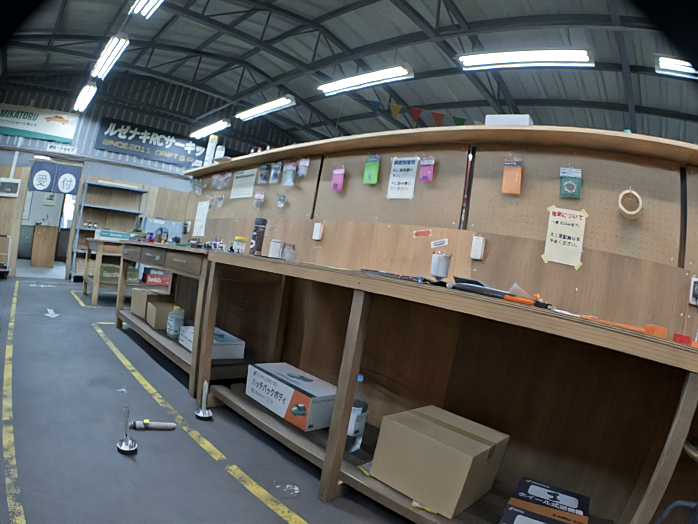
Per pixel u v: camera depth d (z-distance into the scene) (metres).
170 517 0.950
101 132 5.153
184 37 4.157
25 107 3.950
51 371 1.717
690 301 0.895
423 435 1.120
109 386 1.767
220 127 5.673
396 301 1.778
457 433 1.169
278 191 2.386
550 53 2.153
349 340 1.156
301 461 1.485
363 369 1.903
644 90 2.900
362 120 6.685
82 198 5.300
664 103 2.866
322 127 7.489
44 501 0.793
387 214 1.815
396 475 1.180
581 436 1.189
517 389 1.382
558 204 1.261
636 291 1.062
